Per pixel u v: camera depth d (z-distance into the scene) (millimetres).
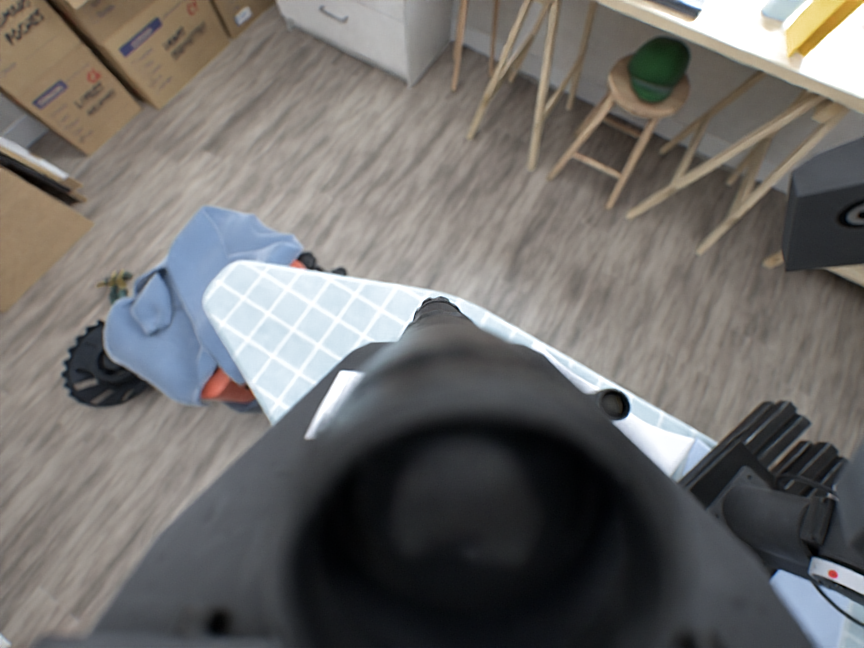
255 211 1552
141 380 1311
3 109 1507
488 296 1456
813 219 80
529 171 1635
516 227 1550
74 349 1300
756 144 1532
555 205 1585
